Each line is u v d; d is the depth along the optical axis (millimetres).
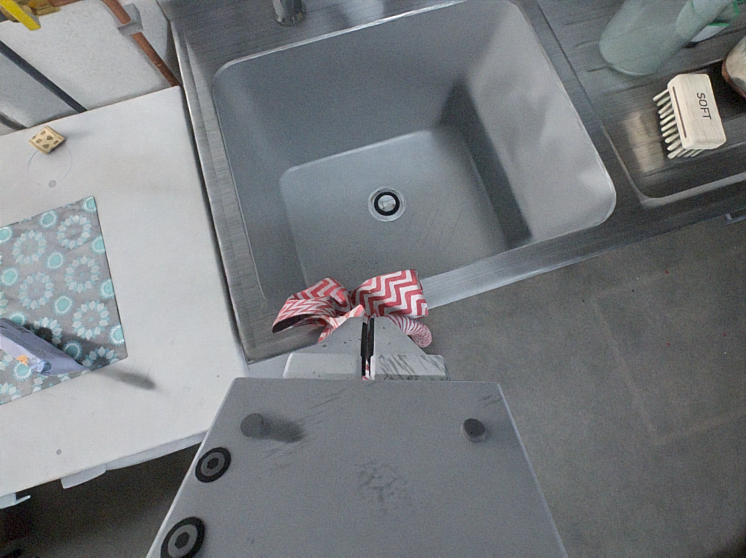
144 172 470
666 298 1265
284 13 443
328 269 676
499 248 679
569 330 1246
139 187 466
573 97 429
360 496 67
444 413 84
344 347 120
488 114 612
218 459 74
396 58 528
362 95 582
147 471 1167
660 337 1235
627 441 1163
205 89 440
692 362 1214
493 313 1263
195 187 464
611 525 1109
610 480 1138
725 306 1255
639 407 1185
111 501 1148
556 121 458
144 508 1142
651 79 437
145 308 430
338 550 60
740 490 1124
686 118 385
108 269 440
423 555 59
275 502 67
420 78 585
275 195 648
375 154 728
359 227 693
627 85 436
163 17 468
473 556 59
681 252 1301
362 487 69
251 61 457
